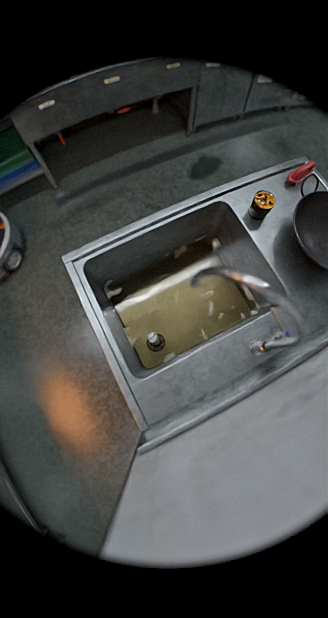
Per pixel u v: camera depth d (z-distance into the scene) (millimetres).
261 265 920
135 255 1014
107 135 2077
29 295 1722
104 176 1963
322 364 539
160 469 448
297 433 327
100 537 1353
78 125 2090
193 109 1799
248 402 575
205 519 246
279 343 606
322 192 812
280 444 325
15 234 1649
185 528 244
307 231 885
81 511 1396
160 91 1500
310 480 221
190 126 1968
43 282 1745
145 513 314
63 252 1800
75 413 1544
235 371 780
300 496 206
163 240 1013
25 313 1692
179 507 294
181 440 555
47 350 1635
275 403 480
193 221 988
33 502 1396
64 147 2047
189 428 603
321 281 853
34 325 1673
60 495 1417
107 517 1391
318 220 883
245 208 918
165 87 1481
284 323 817
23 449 1481
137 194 1919
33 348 1636
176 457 470
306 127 2160
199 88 1595
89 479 1449
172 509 296
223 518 234
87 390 1579
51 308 1702
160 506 317
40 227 1850
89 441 1505
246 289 1093
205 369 781
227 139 2082
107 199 1908
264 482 261
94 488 1436
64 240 1823
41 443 1494
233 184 927
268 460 302
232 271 447
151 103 2189
